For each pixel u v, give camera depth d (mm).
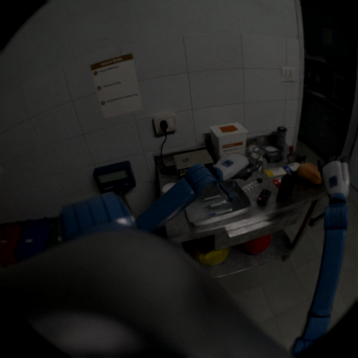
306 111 2289
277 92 983
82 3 541
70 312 75
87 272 101
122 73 805
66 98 807
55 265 105
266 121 1089
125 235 148
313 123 2208
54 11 517
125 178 1041
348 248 1153
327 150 2039
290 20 715
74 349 65
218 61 845
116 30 676
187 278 116
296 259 1259
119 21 652
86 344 69
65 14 550
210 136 1090
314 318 316
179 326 78
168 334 72
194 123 1027
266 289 1128
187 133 1055
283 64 881
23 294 77
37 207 1156
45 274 96
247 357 62
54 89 761
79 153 998
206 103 971
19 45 552
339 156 531
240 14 700
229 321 88
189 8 665
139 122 970
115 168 999
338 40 1539
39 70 680
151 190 1241
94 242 132
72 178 1081
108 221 248
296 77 934
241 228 754
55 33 595
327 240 398
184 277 116
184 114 988
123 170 1009
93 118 904
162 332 73
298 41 792
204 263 1119
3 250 921
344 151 1587
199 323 82
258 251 1150
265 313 976
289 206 746
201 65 848
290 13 686
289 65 886
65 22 577
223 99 971
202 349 66
